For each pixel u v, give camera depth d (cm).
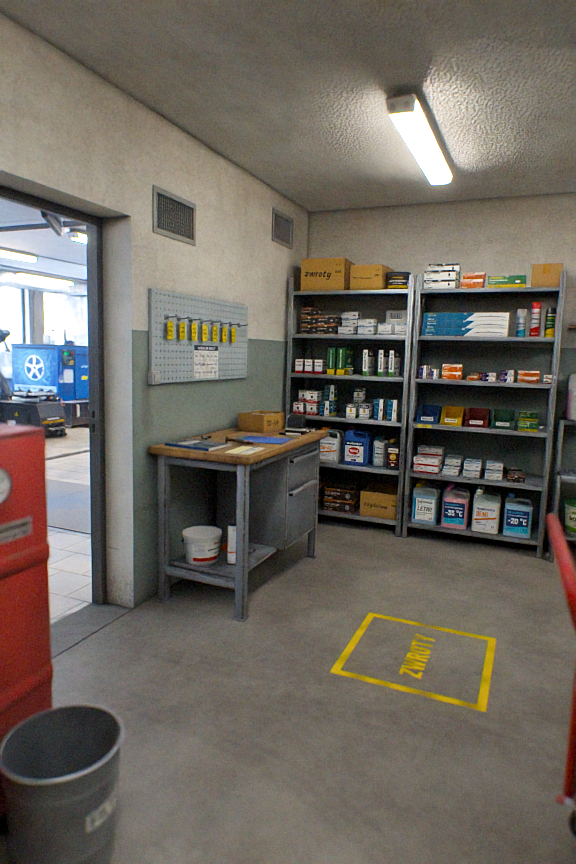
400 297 469.7
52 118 236.2
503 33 215.4
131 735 209.2
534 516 449.6
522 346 440.1
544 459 440.7
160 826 169.6
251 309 411.4
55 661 256.9
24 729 159.9
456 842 166.9
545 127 301.3
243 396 410.2
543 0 194.9
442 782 190.4
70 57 243.0
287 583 351.3
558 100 269.6
